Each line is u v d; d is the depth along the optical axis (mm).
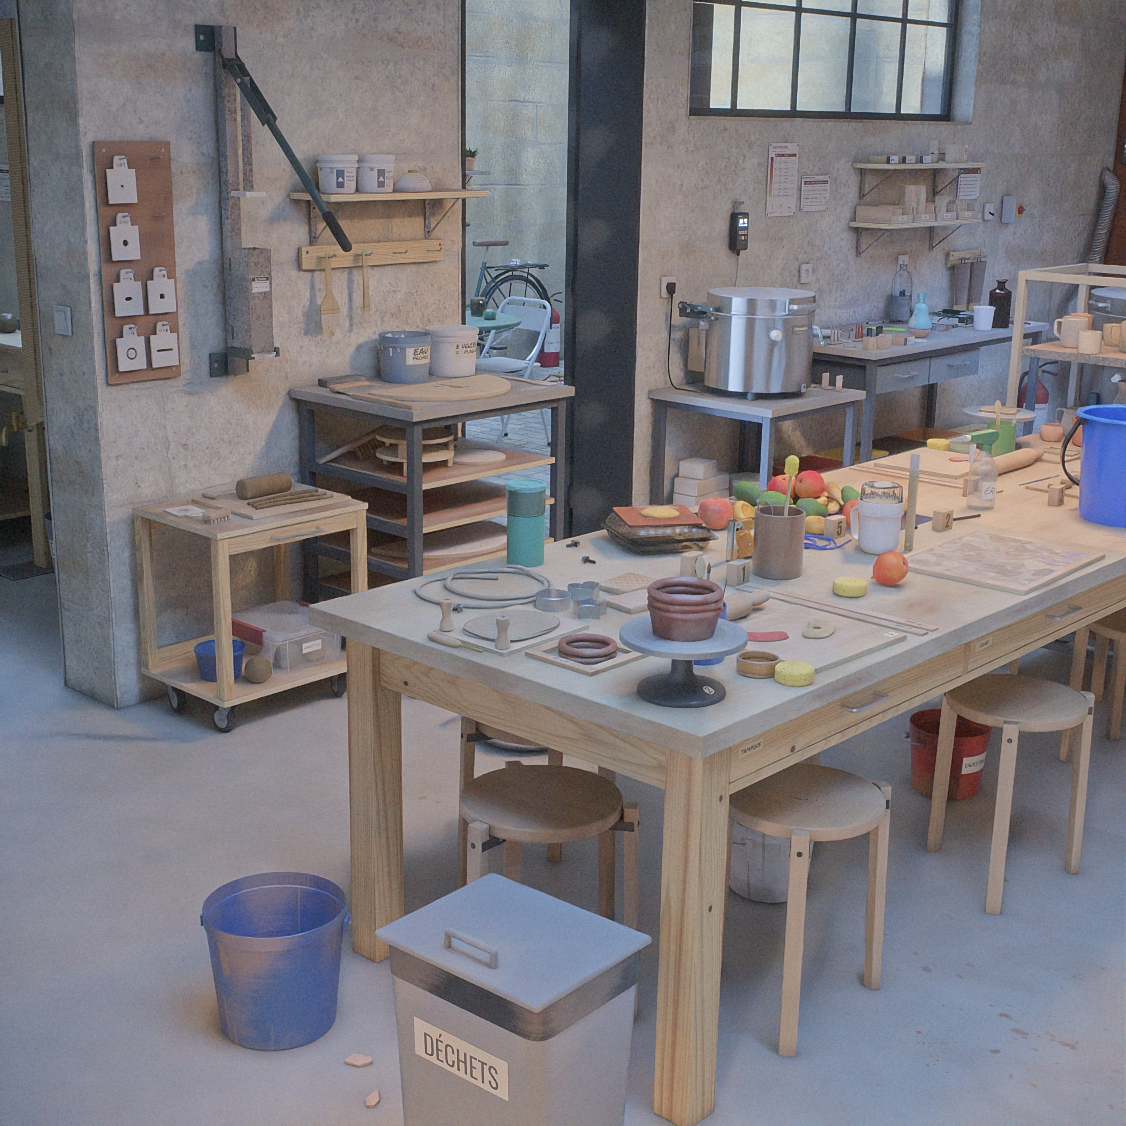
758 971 3392
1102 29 8595
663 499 6482
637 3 5912
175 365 4705
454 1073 2574
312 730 4677
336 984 3135
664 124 6124
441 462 5104
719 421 6756
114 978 3319
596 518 6544
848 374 6610
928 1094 2972
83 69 4325
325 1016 3112
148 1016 3182
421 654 3006
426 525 4864
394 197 4951
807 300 6108
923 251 7691
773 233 6775
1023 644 3487
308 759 4466
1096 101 8704
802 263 6976
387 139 5147
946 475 4488
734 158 6483
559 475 5228
